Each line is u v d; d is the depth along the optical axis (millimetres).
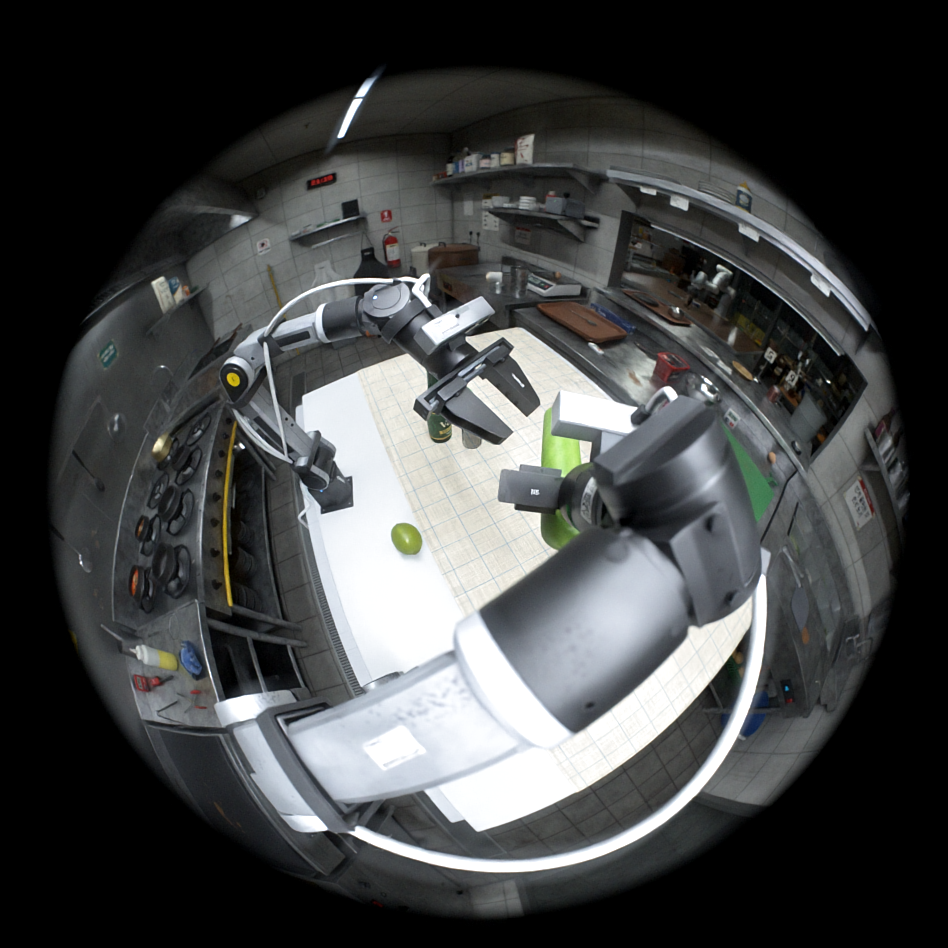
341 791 50
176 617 465
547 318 1219
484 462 700
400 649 474
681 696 382
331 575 550
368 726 65
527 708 54
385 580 547
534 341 1028
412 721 66
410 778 55
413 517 623
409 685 72
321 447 540
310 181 986
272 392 337
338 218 1502
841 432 351
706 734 779
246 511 1299
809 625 378
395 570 559
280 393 2291
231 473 1092
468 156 970
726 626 451
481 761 57
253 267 1491
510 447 726
